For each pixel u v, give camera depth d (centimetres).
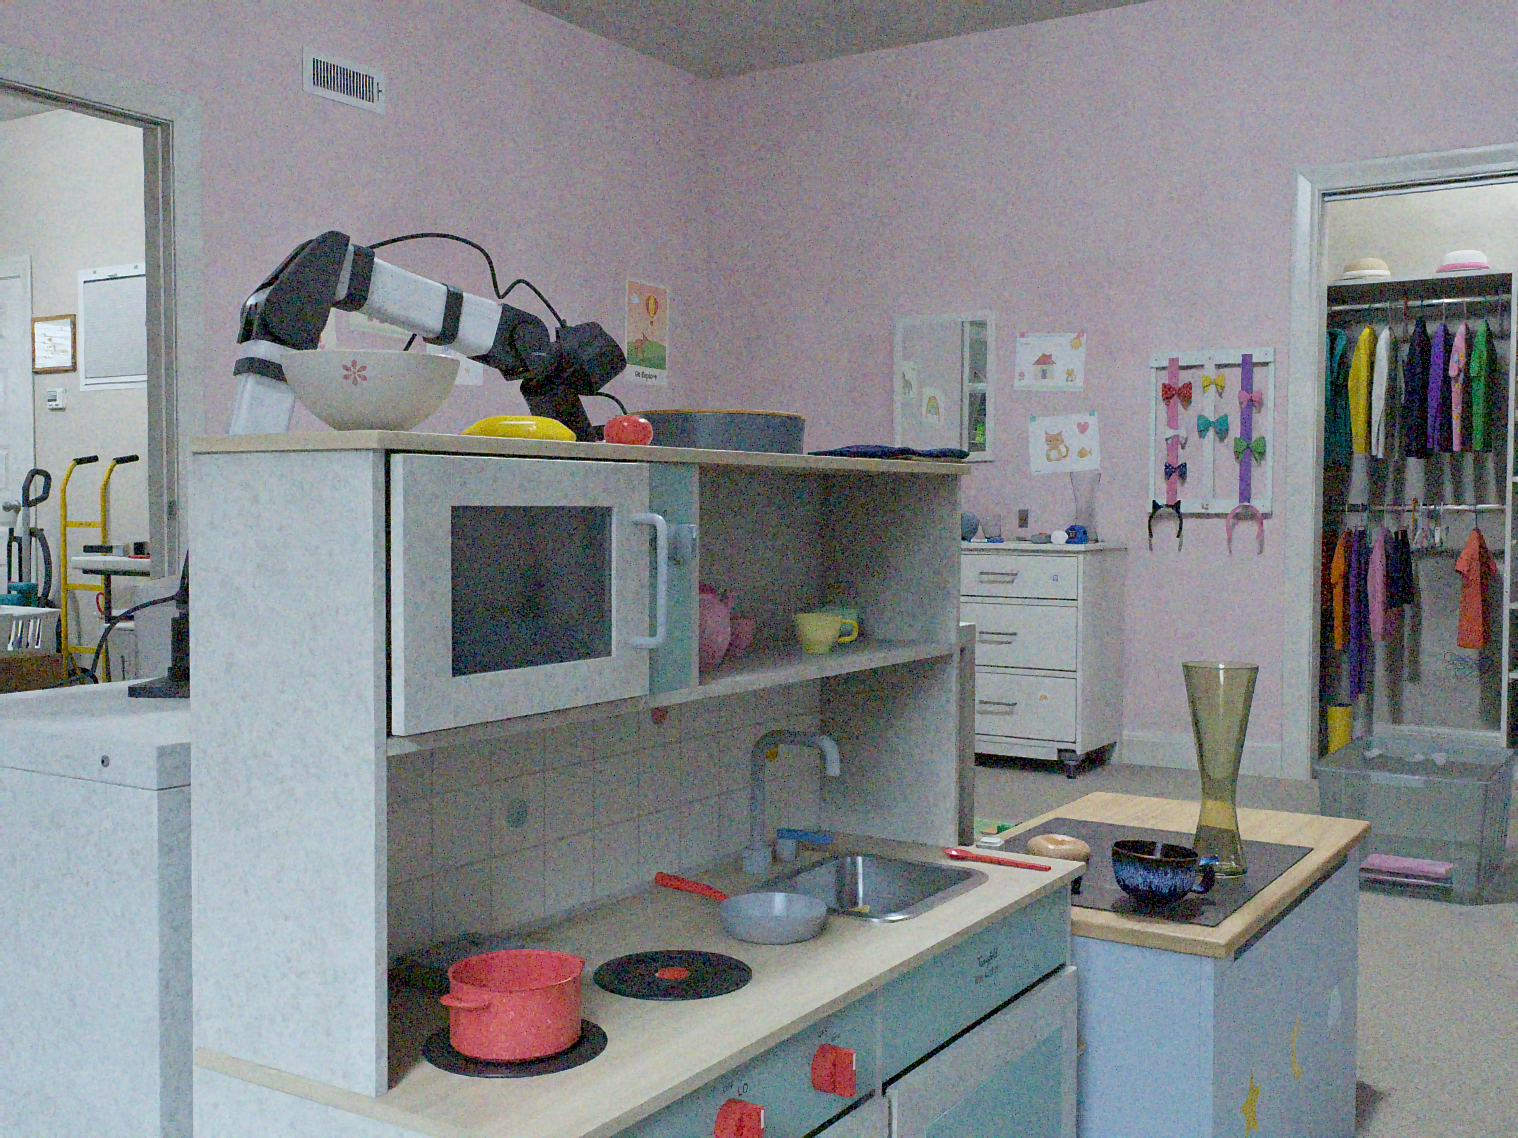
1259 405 543.6
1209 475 550.4
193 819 113.6
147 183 446.3
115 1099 119.7
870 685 186.1
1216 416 551.8
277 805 108.6
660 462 129.8
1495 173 501.3
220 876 112.2
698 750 167.7
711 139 664.3
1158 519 564.4
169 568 446.9
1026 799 500.5
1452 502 579.5
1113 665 562.1
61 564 693.4
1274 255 539.3
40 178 731.3
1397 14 515.7
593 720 152.1
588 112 597.2
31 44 404.8
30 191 735.8
